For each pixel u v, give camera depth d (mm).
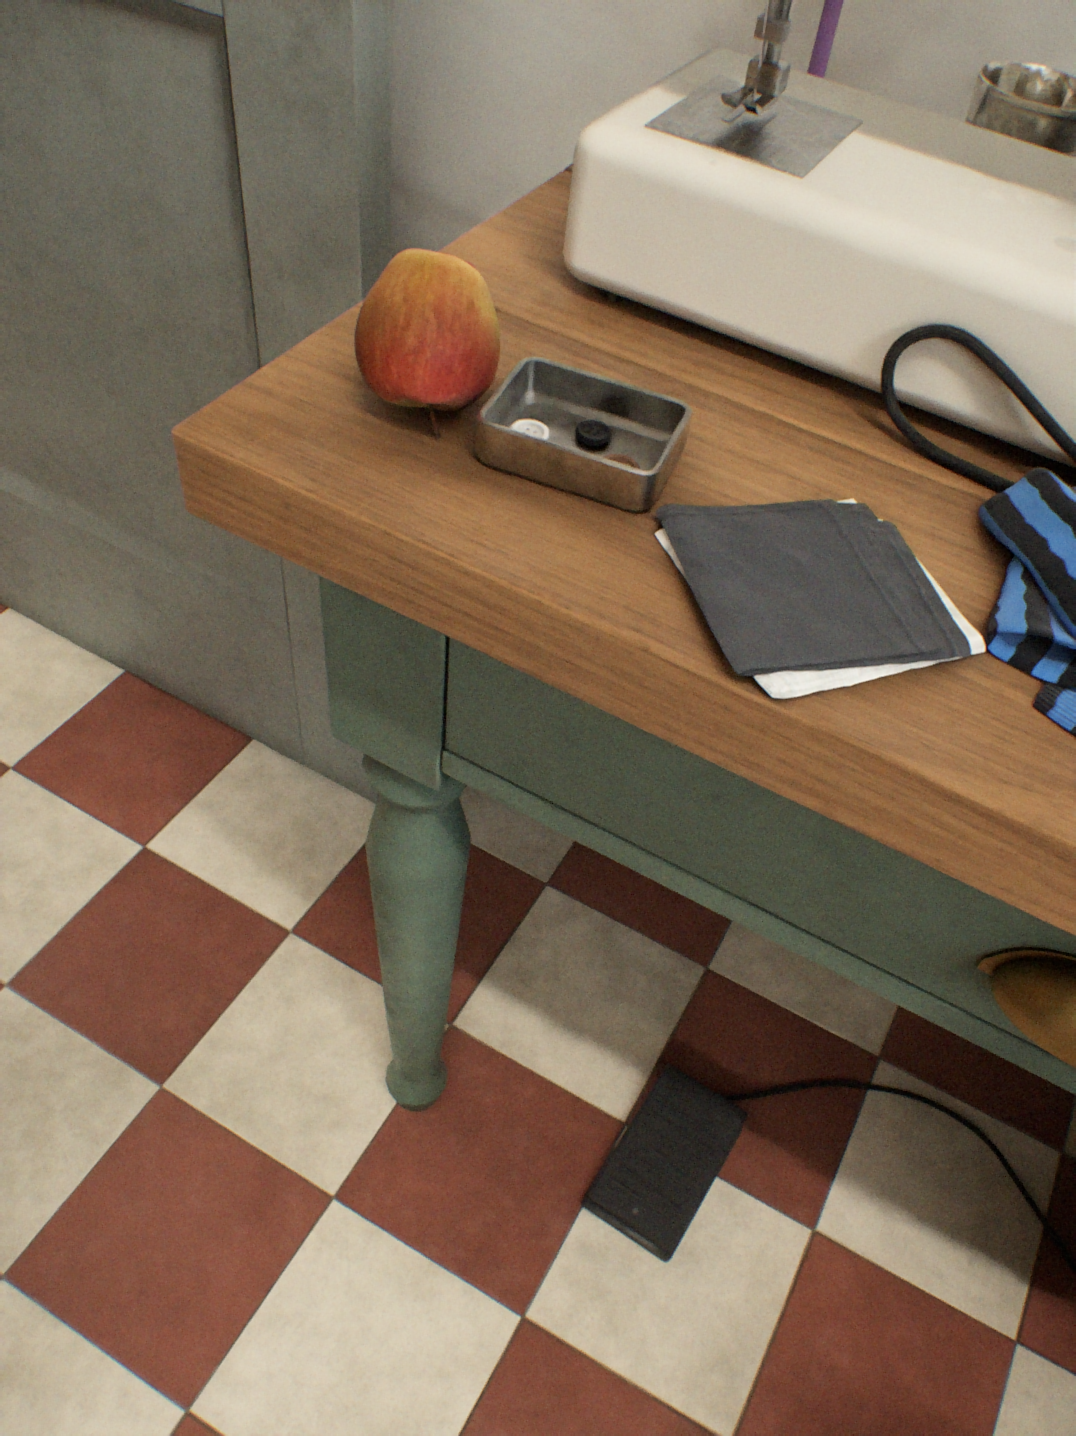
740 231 494
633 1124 1014
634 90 814
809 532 442
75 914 1140
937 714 396
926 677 408
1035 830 369
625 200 510
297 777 1285
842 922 515
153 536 1141
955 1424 917
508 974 1151
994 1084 1128
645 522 449
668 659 401
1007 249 462
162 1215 958
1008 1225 1034
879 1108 1098
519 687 518
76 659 1365
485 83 867
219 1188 979
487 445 451
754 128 513
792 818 485
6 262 963
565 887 1228
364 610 538
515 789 575
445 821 692
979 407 493
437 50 867
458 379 444
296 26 675
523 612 422
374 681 573
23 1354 875
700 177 489
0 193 908
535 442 441
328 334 515
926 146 529
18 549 1288
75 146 833
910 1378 938
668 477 470
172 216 832
